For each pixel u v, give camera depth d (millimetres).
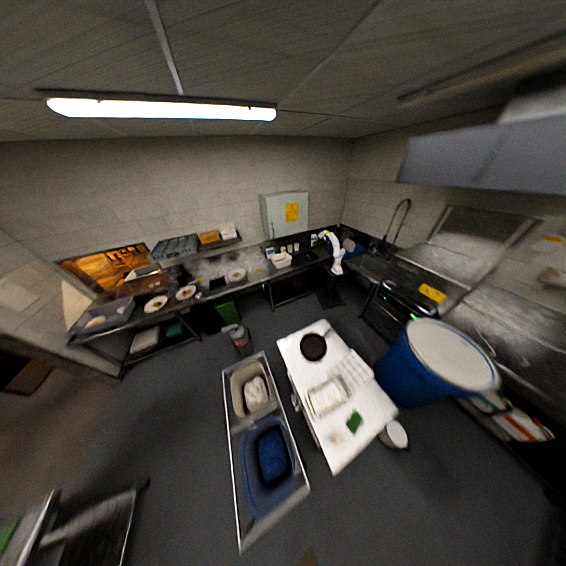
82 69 483
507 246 1204
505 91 849
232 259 2451
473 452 1210
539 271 1125
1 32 339
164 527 1017
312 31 428
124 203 1505
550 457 1059
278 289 2967
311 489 1129
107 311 1741
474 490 1058
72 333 1412
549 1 357
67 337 1452
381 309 1963
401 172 1126
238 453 1314
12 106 630
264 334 2343
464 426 1343
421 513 1004
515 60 534
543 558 837
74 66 467
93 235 1526
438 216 1624
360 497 1082
